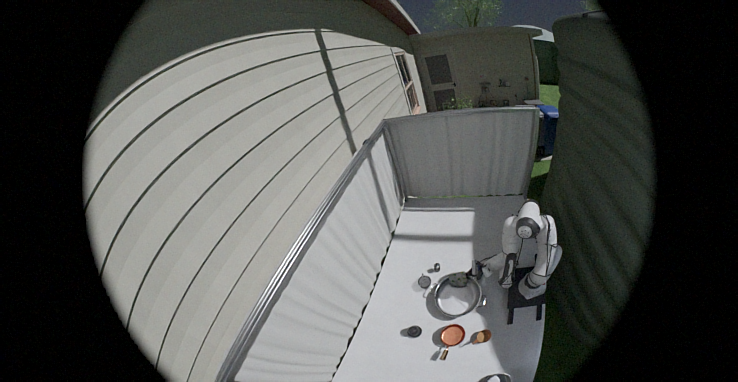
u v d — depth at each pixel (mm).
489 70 3633
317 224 731
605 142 407
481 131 1187
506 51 3065
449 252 1241
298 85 818
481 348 590
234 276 474
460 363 565
